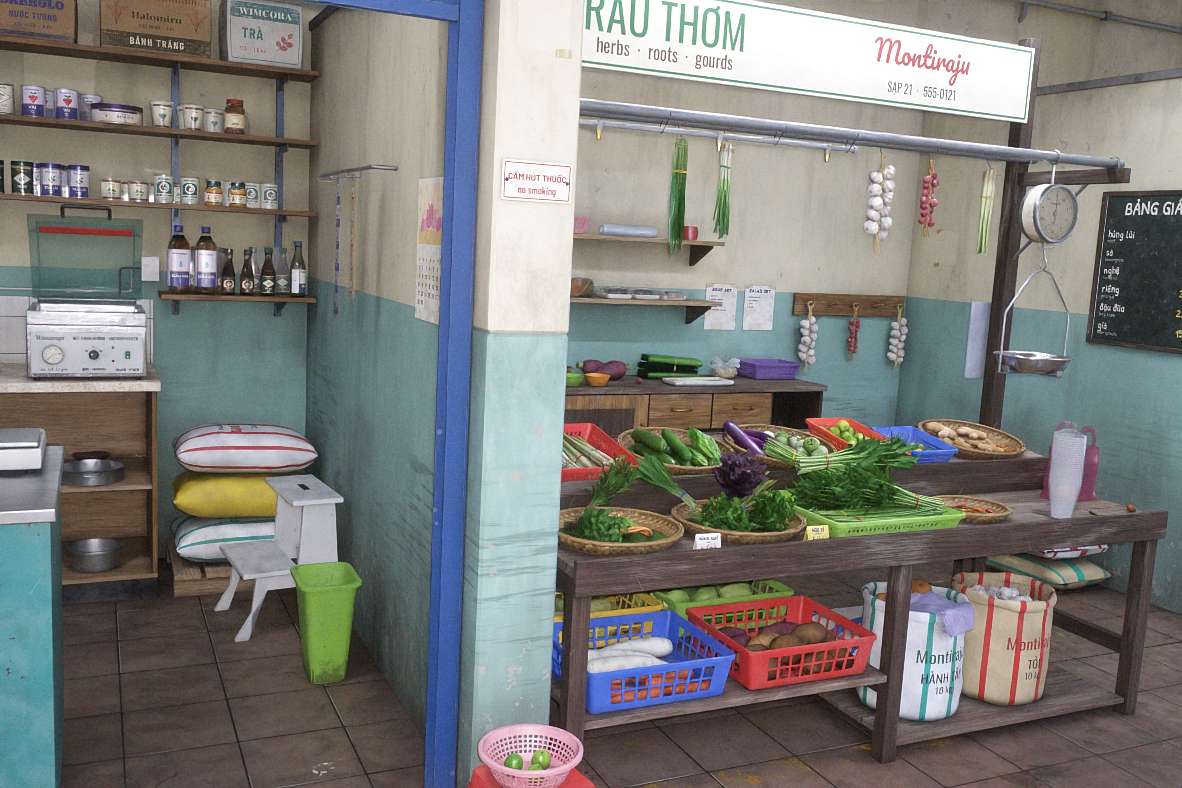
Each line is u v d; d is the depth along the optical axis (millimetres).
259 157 4593
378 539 3602
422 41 3055
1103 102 4960
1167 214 4655
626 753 3109
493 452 2465
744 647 3159
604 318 5393
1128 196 4830
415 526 3179
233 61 4256
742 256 5678
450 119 2494
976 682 3443
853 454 3203
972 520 3244
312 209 4628
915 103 3762
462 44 2400
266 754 2992
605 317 5395
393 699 3382
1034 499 3629
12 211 4237
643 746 3158
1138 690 3775
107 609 4029
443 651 2601
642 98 5301
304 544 3858
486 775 2438
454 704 2634
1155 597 4744
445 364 2577
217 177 4535
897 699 3112
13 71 4168
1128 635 3537
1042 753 3249
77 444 4447
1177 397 4637
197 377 4621
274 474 4423
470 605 2557
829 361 6019
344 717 3243
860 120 5865
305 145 4437
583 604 2626
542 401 2497
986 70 3873
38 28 3960
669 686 2893
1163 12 6699
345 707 3311
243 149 4562
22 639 2318
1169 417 4673
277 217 4636
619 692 2815
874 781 3020
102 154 4340
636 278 5435
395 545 3396
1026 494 3702
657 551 2751
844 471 3082
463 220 2462
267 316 4705
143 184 4206
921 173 6057
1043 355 3744
